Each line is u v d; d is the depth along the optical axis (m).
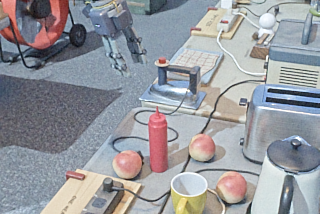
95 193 1.114
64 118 2.927
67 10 3.850
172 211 1.125
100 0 0.990
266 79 1.533
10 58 3.678
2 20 2.420
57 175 2.418
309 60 1.404
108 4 0.998
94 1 1.009
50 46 3.885
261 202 1.002
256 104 1.207
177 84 1.592
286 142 0.995
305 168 0.918
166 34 4.195
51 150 2.619
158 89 1.608
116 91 3.236
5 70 3.584
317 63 1.399
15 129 2.825
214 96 1.635
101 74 3.484
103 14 0.997
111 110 3.003
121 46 3.965
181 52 1.935
